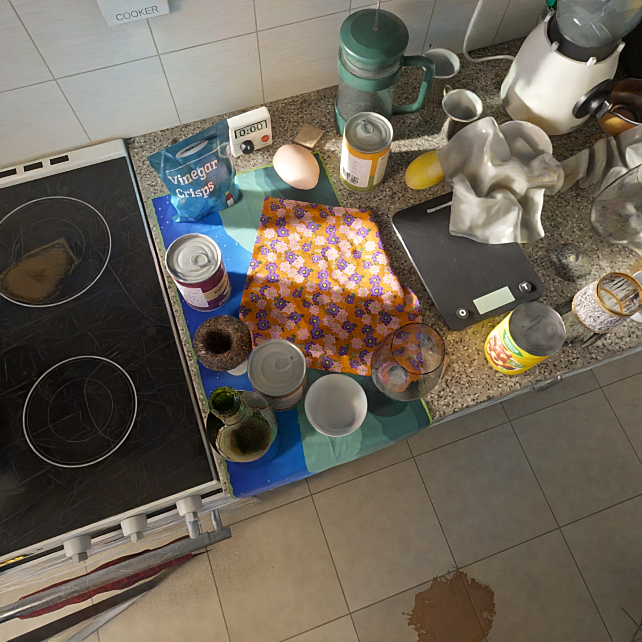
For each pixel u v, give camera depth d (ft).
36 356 2.515
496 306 2.610
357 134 2.591
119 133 2.901
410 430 2.458
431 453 5.307
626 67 3.173
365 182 2.780
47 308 2.599
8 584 3.250
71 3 2.178
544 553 5.019
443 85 2.961
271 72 2.875
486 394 2.518
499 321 2.648
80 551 2.373
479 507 5.144
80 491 2.314
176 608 4.768
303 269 2.706
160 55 2.543
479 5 2.831
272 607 4.794
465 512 5.124
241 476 2.348
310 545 4.981
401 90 3.133
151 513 2.630
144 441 2.395
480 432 5.393
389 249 2.768
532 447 5.357
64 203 2.803
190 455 2.380
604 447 5.379
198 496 2.492
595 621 4.835
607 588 4.932
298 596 4.831
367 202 2.862
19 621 4.696
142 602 4.776
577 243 2.814
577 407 5.513
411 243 2.717
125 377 2.493
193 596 4.805
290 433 2.424
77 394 2.459
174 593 4.809
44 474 2.333
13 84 2.419
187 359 2.536
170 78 2.685
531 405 5.506
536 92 2.813
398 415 2.467
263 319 2.592
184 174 2.406
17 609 2.535
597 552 5.036
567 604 4.876
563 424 5.447
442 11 2.894
